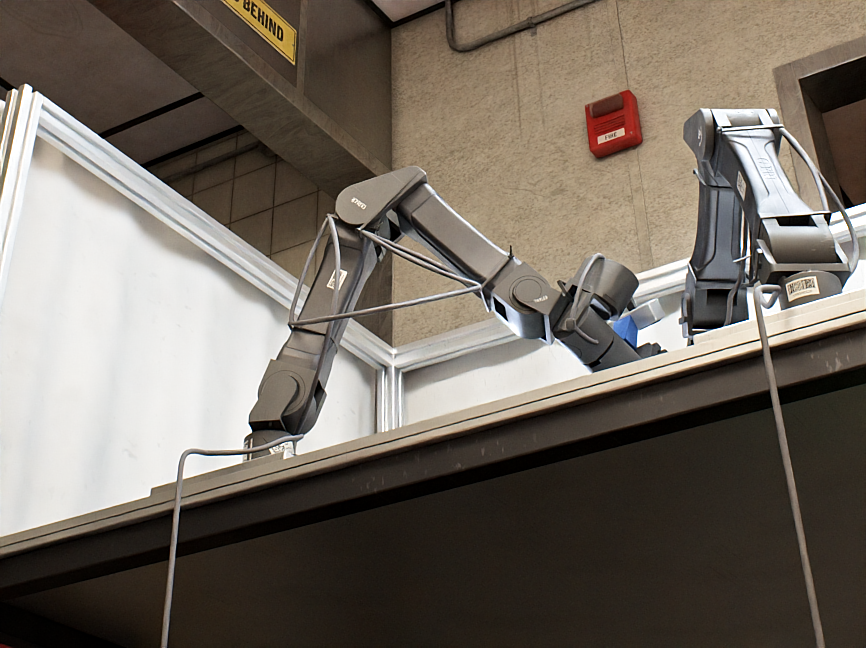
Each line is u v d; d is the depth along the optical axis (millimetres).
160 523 1555
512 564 1700
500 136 3592
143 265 2385
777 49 3272
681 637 1939
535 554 1674
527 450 1357
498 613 1844
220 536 1513
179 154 4257
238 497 1516
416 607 1819
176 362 2350
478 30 3850
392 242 1774
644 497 1541
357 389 2811
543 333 1737
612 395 1341
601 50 3567
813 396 1267
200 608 1810
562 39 3661
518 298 1700
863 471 1496
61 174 2270
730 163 1613
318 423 2673
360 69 3785
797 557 1699
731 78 3298
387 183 1822
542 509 1563
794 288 1372
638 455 1452
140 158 4277
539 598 1800
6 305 2082
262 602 1795
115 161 2320
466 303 3357
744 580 1760
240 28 3317
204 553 1654
